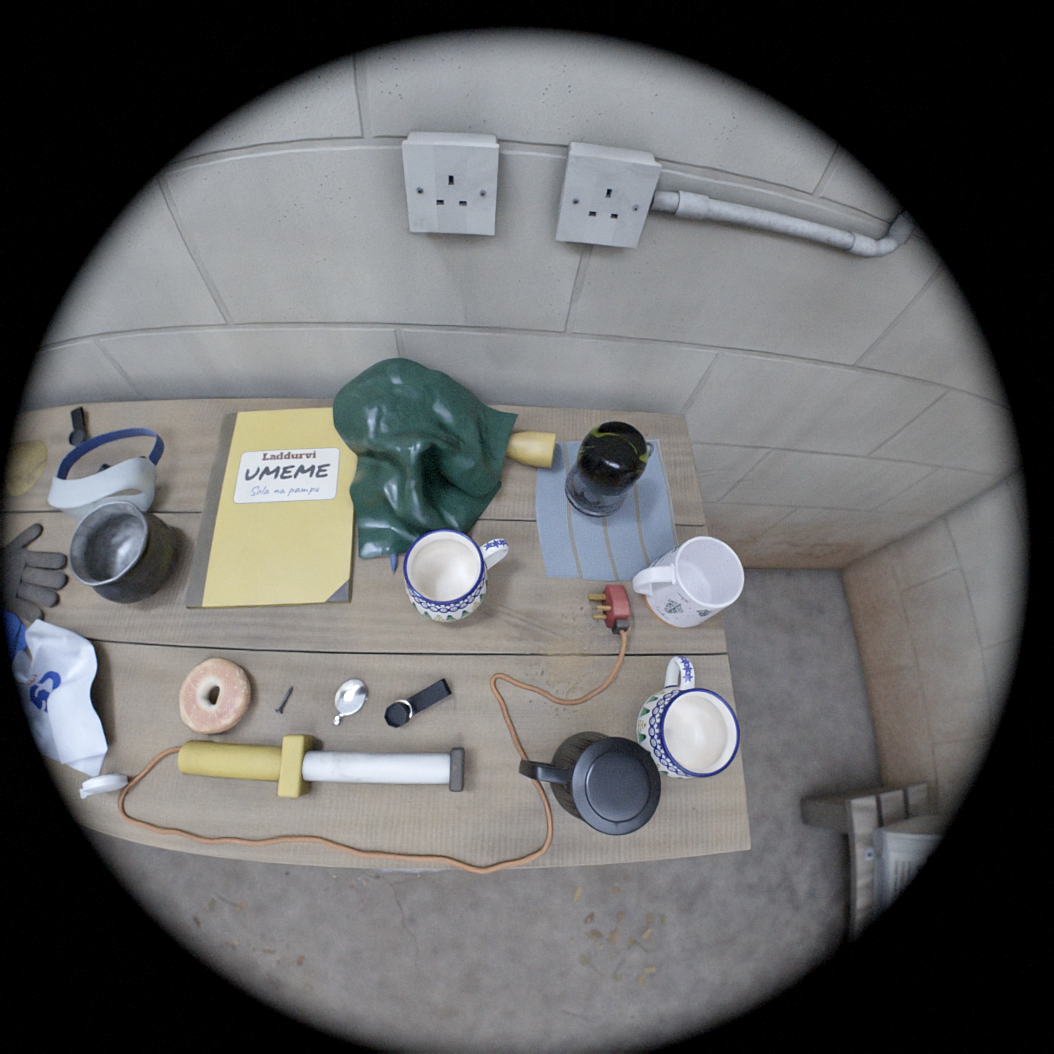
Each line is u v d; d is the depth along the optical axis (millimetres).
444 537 515
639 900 1120
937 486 968
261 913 1027
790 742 1306
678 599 518
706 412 751
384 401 550
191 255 460
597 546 615
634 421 703
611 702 541
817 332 579
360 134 363
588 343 615
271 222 437
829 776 1274
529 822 484
